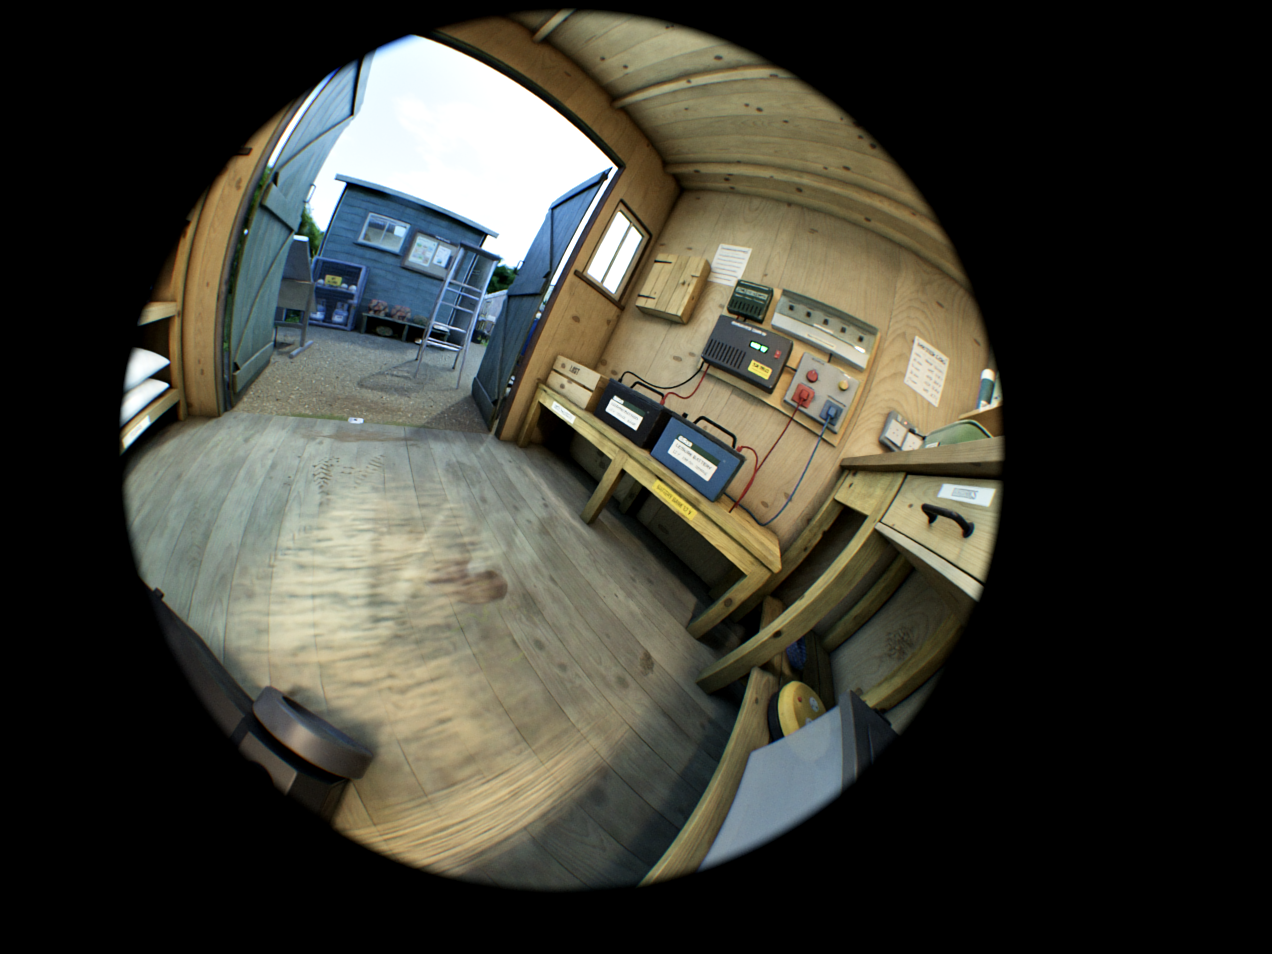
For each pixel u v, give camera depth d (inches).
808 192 16.90
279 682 5.43
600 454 63.49
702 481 32.29
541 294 49.17
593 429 44.58
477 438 56.09
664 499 33.96
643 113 20.43
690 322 46.04
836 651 16.70
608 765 10.35
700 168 29.16
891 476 10.55
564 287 46.90
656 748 12.15
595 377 46.72
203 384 12.17
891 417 16.92
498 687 15.24
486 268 143.64
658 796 7.16
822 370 25.58
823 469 27.27
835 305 23.00
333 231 65.48
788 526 31.08
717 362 38.39
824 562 24.96
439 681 13.57
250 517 13.19
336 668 9.66
